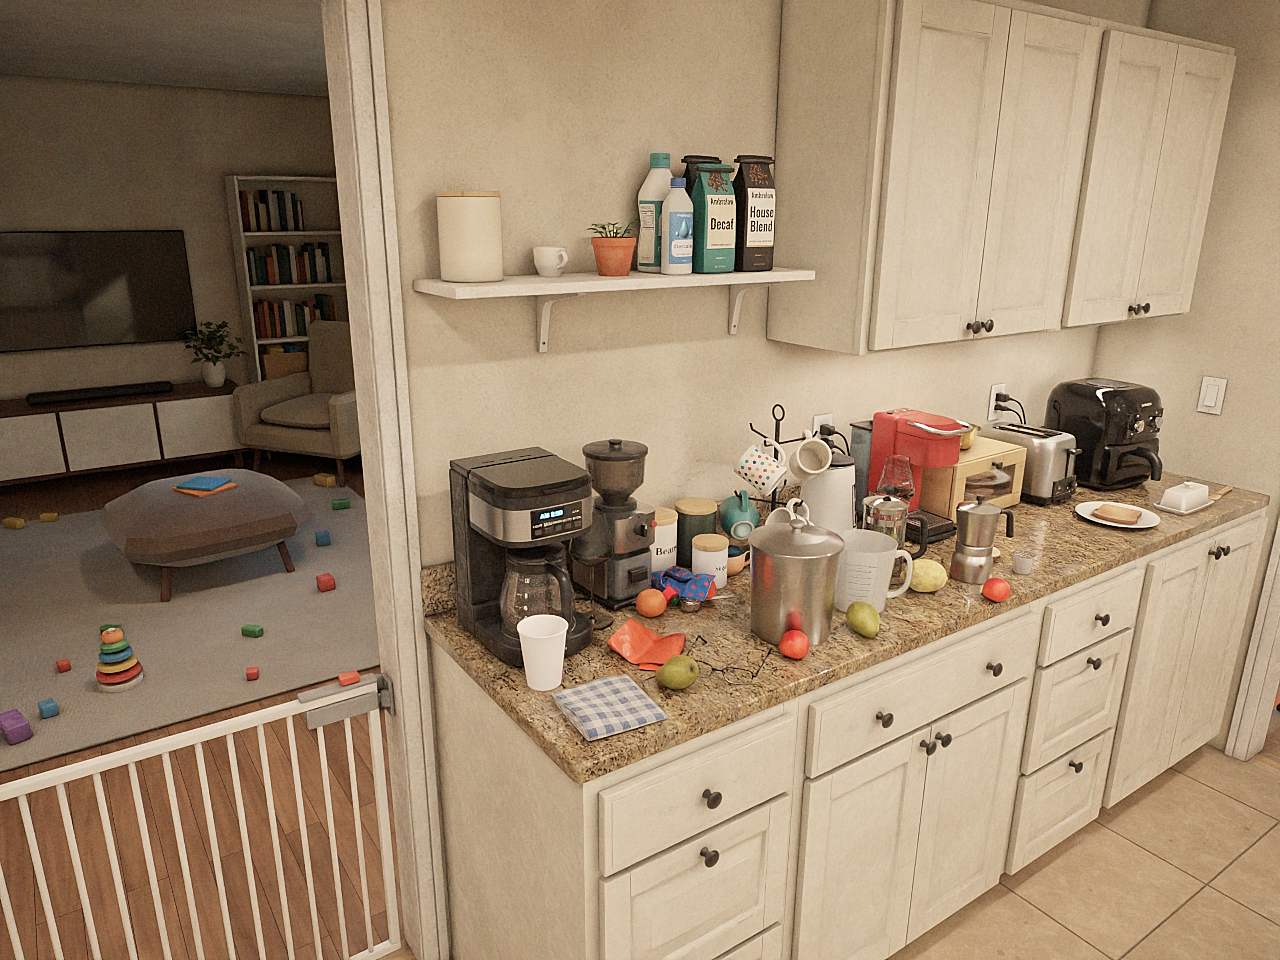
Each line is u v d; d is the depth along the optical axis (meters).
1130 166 2.363
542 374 1.885
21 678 3.352
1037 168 2.138
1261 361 2.695
